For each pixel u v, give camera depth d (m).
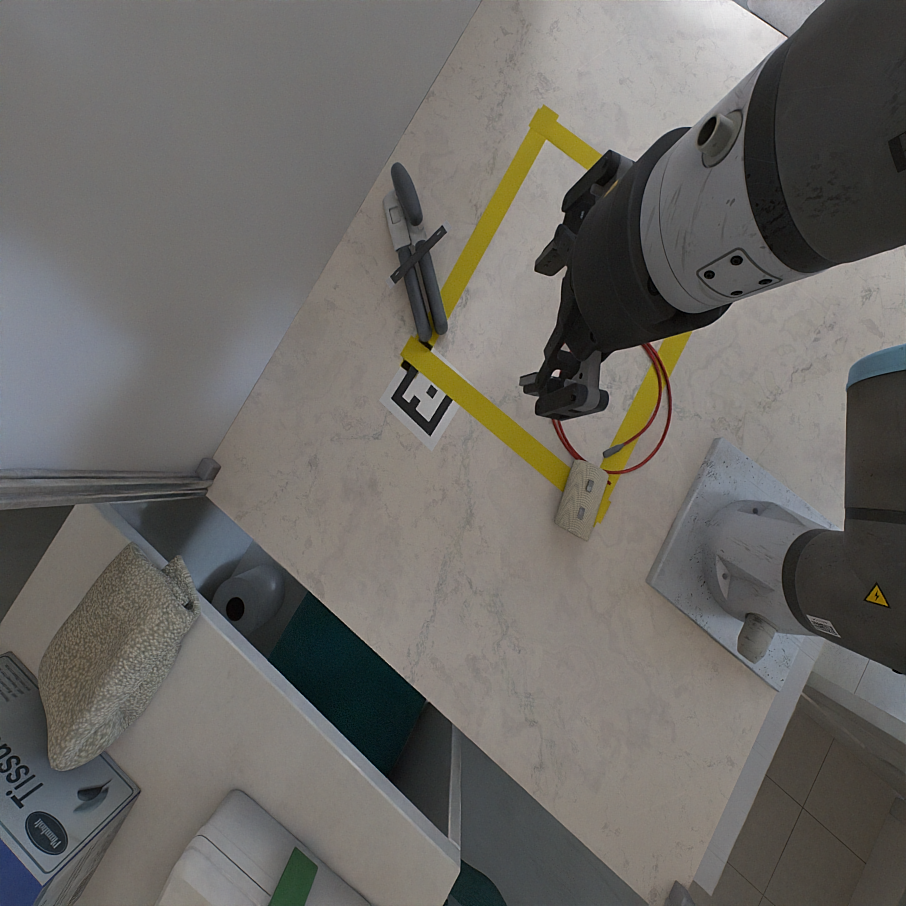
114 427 0.299
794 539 0.314
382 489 0.421
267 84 0.276
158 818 0.350
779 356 0.424
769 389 0.421
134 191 0.232
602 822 0.384
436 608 0.408
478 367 0.432
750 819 1.149
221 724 0.356
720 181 0.103
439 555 0.413
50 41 0.173
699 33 0.464
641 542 0.409
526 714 0.396
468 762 0.986
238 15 0.237
